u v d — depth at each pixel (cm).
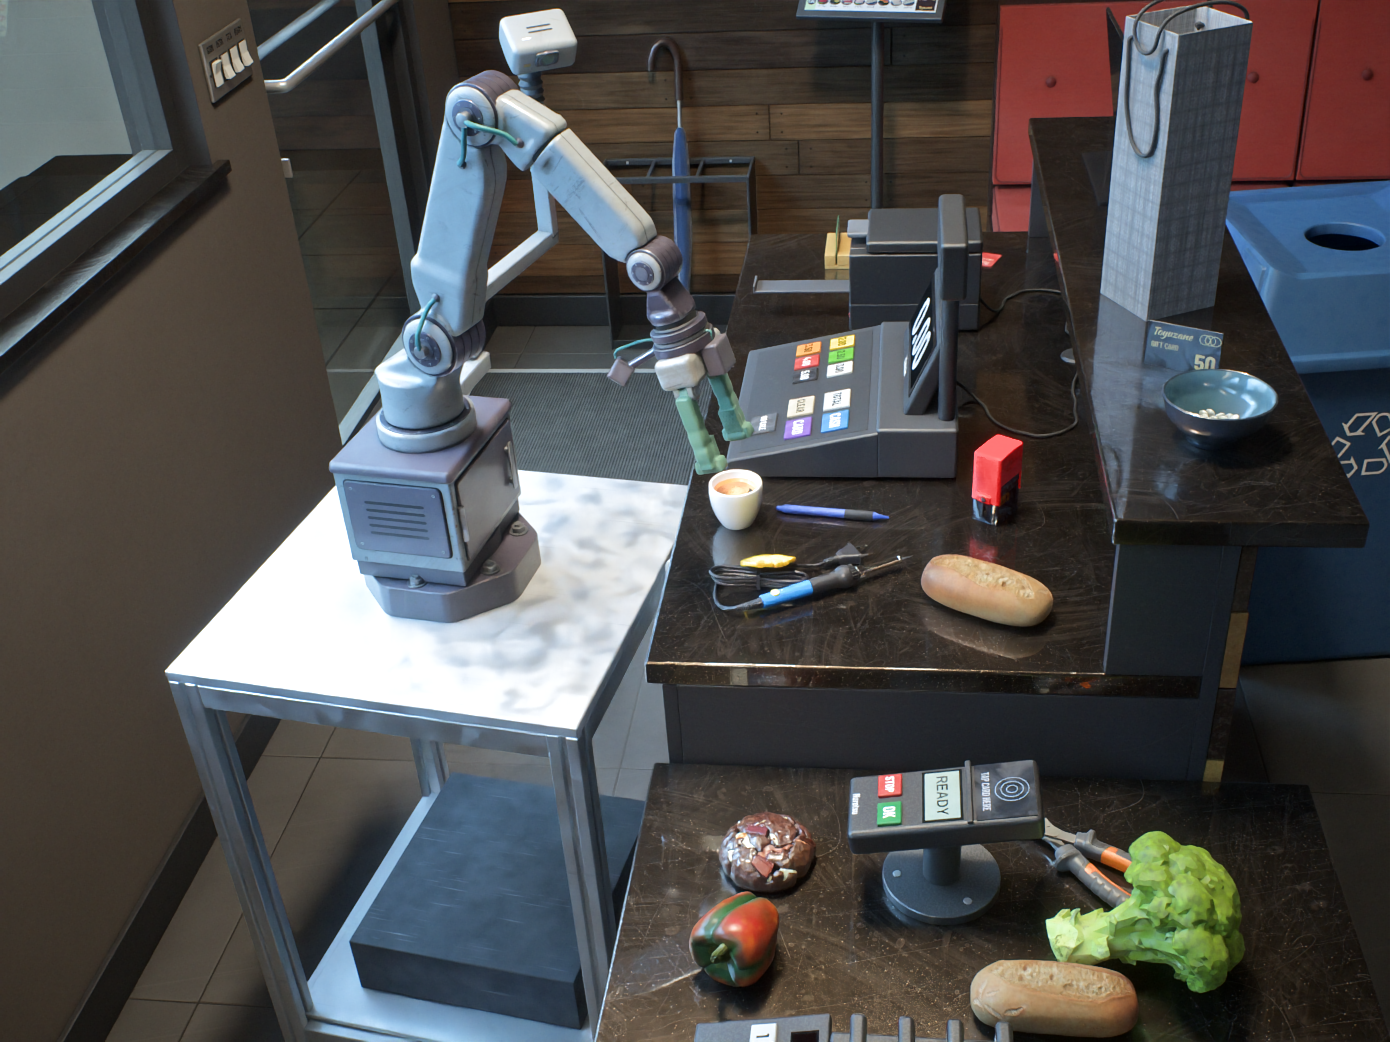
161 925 252.9
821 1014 132.7
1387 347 257.0
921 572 173.4
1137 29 168.4
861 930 146.4
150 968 247.7
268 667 182.1
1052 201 216.1
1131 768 162.0
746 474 184.2
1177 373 168.5
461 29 411.6
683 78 411.7
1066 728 160.1
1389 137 384.8
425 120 395.4
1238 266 192.7
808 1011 138.4
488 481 187.4
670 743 168.2
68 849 226.1
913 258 221.5
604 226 155.7
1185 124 168.1
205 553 269.7
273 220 296.7
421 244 167.8
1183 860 134.0
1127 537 144.5
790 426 194.9
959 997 138.8
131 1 250.6
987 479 178.1
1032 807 140.6
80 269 229.5
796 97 411.0
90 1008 230.6
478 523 185.7
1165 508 144.8
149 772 250.5
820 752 166.0
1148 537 144.2
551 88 417.2
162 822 255.2
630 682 305.5
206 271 268.4
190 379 263.0
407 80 385.2
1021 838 140.9
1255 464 150.8
